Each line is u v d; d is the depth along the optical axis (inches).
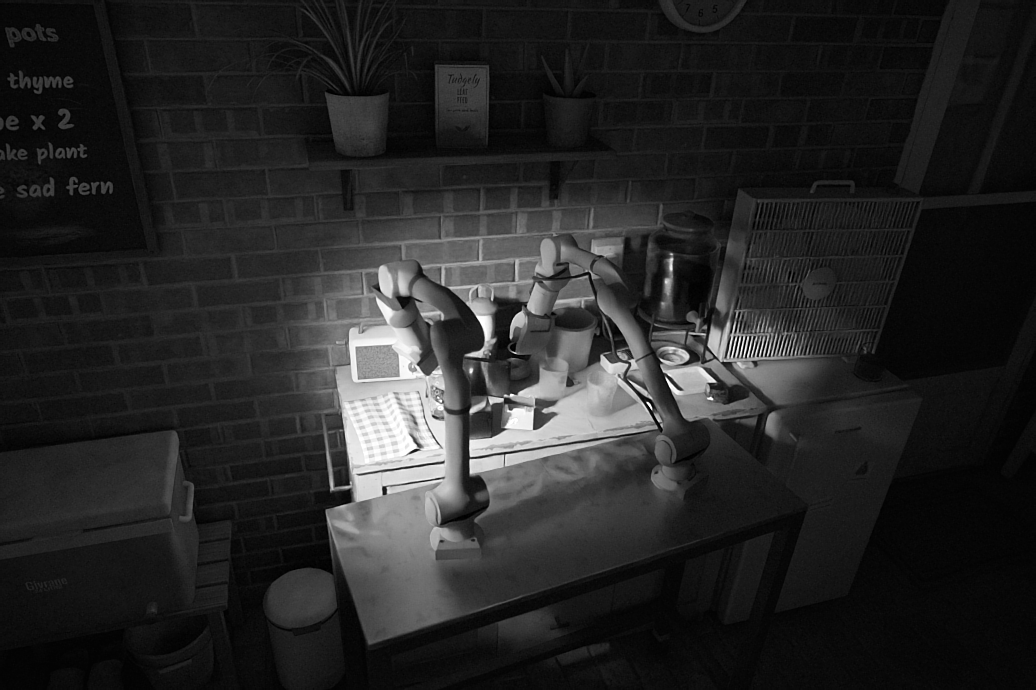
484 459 68.26
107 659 83.33
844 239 79.05
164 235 67.34
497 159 65.54
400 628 48.65
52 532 62.92
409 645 49.21
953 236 96.07
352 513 58.31
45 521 62.27
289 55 59.96
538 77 70.05
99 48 58.21
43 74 57.98
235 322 73.42
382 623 48.95
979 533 108.42
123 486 66.20
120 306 69.35
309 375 78.68
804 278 80.62
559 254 68.00
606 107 73.47
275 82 63.74
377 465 64.51
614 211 79.51
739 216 77.05
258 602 92.54
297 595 76.45
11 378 69.79
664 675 85.39
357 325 75.11
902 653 89.33
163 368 73.71
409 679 82.71
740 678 72.13
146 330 71.21
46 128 59.85
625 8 69.26
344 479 86.81
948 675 86.62
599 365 81.12
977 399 114.96
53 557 64.27
